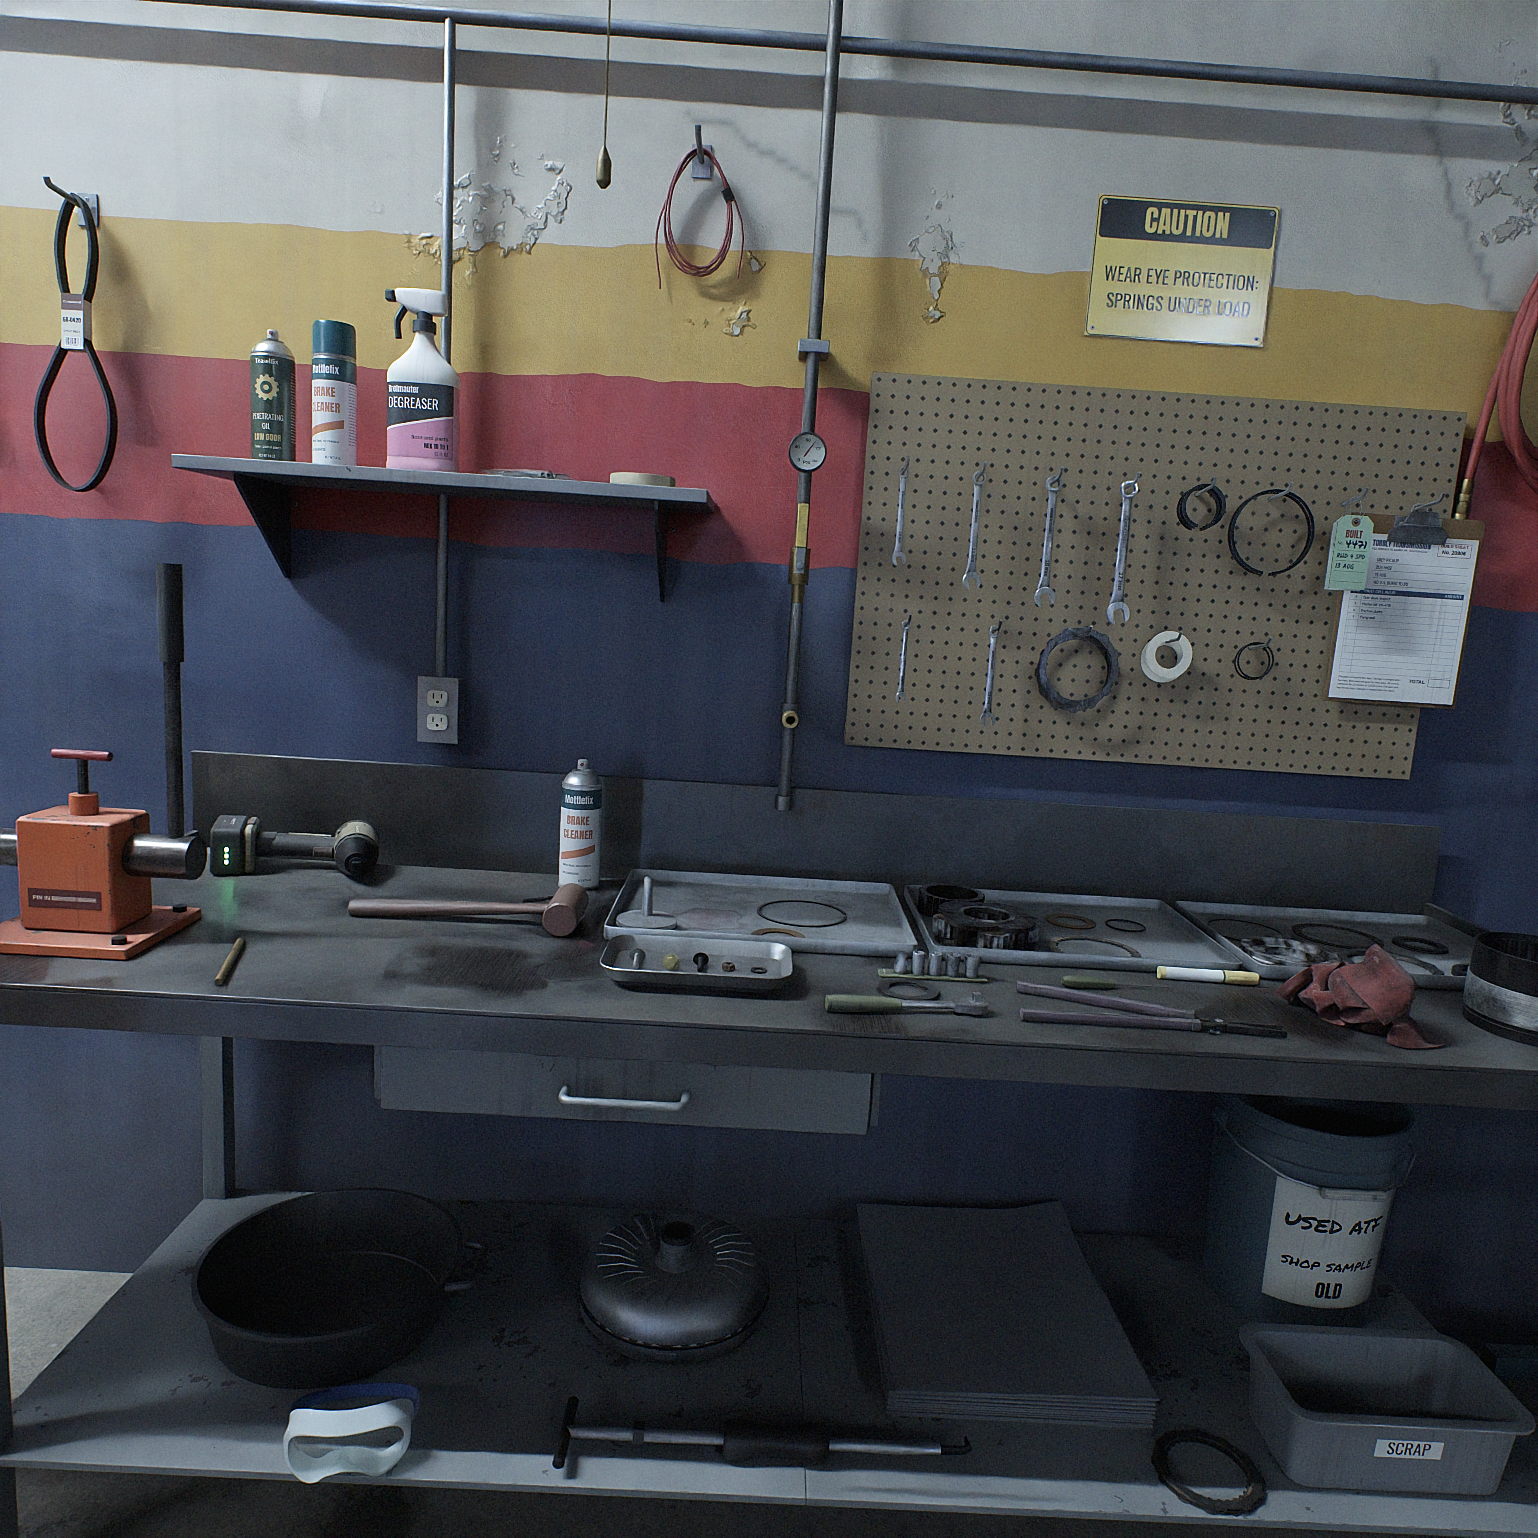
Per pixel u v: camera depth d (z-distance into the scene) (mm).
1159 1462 1481
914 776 1936
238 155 1761
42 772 1920
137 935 1372
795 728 1920
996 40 1744
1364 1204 1727
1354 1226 1732
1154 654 1855
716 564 1873
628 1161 2050
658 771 1930
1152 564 1859
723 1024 1251
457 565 1869
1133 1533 1632
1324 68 1756
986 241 1793
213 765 1891
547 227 1783
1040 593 1827
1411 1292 2110
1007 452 1826
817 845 1924
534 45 1739
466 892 1708
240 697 1902
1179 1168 2063
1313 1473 1458
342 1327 1650
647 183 1773
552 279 1796
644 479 1692
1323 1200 1725
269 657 1891
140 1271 1756
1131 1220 2080
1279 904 1950
